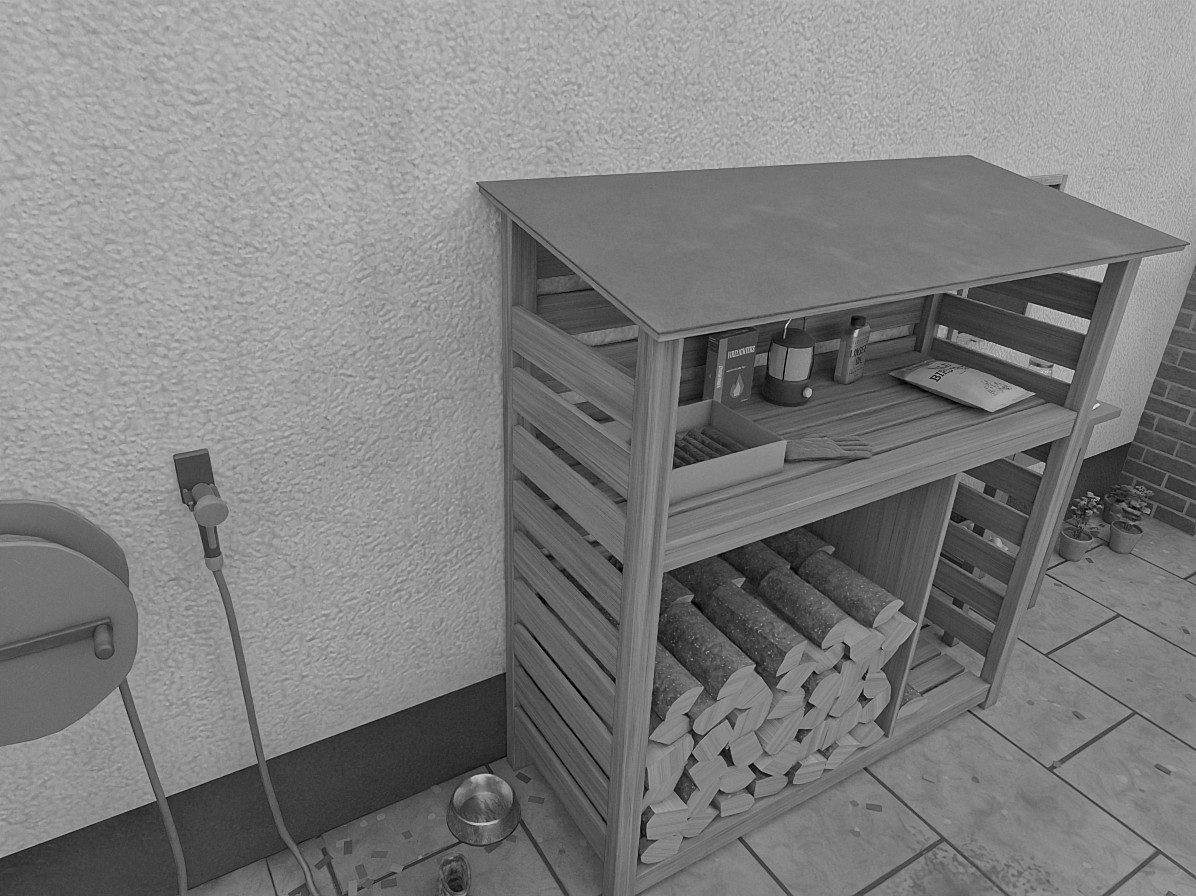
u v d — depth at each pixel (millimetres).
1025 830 2190
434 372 1754
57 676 1373
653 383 1337
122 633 1402
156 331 1442
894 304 2396
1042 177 2554
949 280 1535
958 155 2344
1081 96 2529
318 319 1581
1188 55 2739
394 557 1886
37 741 1620
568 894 1980
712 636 1900
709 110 1853
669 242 1503
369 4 1413
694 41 1765
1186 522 3567
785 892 2006
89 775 1706
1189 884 2066
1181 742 2493
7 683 1335
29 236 1293
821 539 2300
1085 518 3291
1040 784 2329
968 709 2528
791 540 2301
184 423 1527
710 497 1671
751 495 1685
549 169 1707
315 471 1701
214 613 1709
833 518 2331
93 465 1474
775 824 2178
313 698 1923
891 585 2198
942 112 2242
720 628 2025
